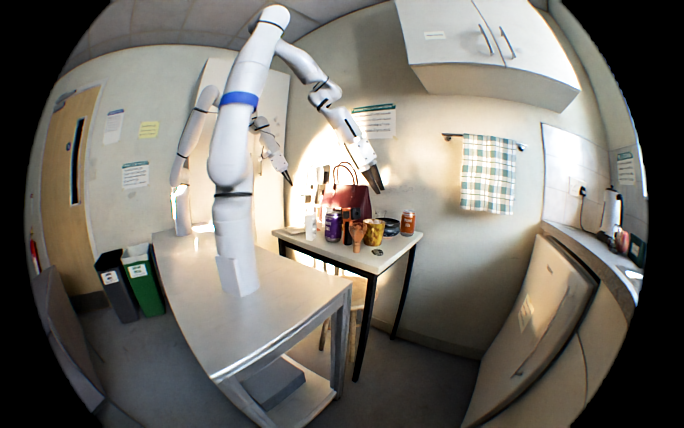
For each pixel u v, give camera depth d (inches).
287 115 57.62
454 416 14.46
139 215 37.15
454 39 14.01
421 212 36.03
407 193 37.39
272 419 15.05
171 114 39.06
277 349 10.72
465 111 25.84
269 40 10.54
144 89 25.62
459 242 31.47
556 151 13.71
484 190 24.83
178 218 27.52
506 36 7.47
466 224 30.17
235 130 11.73
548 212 17.36
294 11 31.16
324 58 43.86
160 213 44.12
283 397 19.54
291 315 13.22
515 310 19.97
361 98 39.74
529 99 14.12
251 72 10.84
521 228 22.27
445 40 15.03
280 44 13.58
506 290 24.55
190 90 41.32
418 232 35.86
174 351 25.36
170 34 18.65
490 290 27.14
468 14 9.54
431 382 25.56
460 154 28.79
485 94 21.11
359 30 34.16
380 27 30.27
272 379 20.90
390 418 18.65
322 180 49.34
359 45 35.84
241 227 14.16
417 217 36.74
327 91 18.71
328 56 42.81
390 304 43.40
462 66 16.09
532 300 14.58
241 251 14.39
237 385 7.42
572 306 4.41
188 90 40.68
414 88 31.20
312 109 50.13
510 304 23.58
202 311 11.48
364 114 40.17
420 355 34.55
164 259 18.30
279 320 12.48
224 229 13.43
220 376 6.52
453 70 18.12
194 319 10.27
